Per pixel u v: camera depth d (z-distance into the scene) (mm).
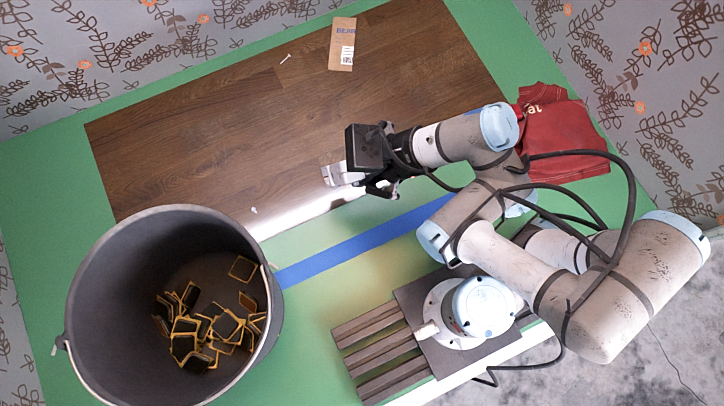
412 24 1096
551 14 1010
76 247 944
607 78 938
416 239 946
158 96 1042
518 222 955
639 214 959
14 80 884
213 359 841
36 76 898
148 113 1030
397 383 827
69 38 855
